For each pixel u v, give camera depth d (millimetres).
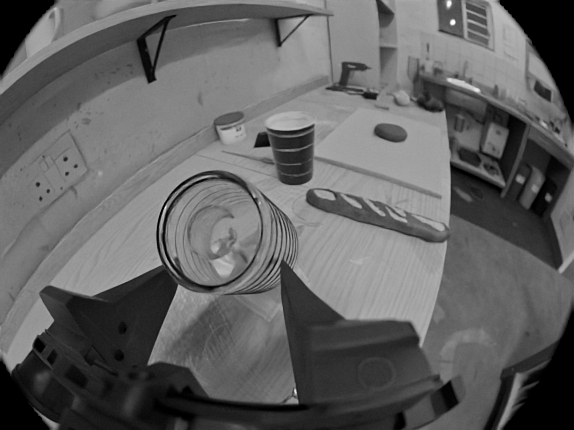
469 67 1220
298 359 66
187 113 548
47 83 183
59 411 81
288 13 493
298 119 392
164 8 199
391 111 676
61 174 286
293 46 763
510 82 922
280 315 247
